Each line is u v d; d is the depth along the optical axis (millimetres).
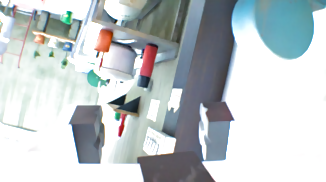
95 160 104
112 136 3123
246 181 58
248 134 92
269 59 411
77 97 5768
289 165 62
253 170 62
